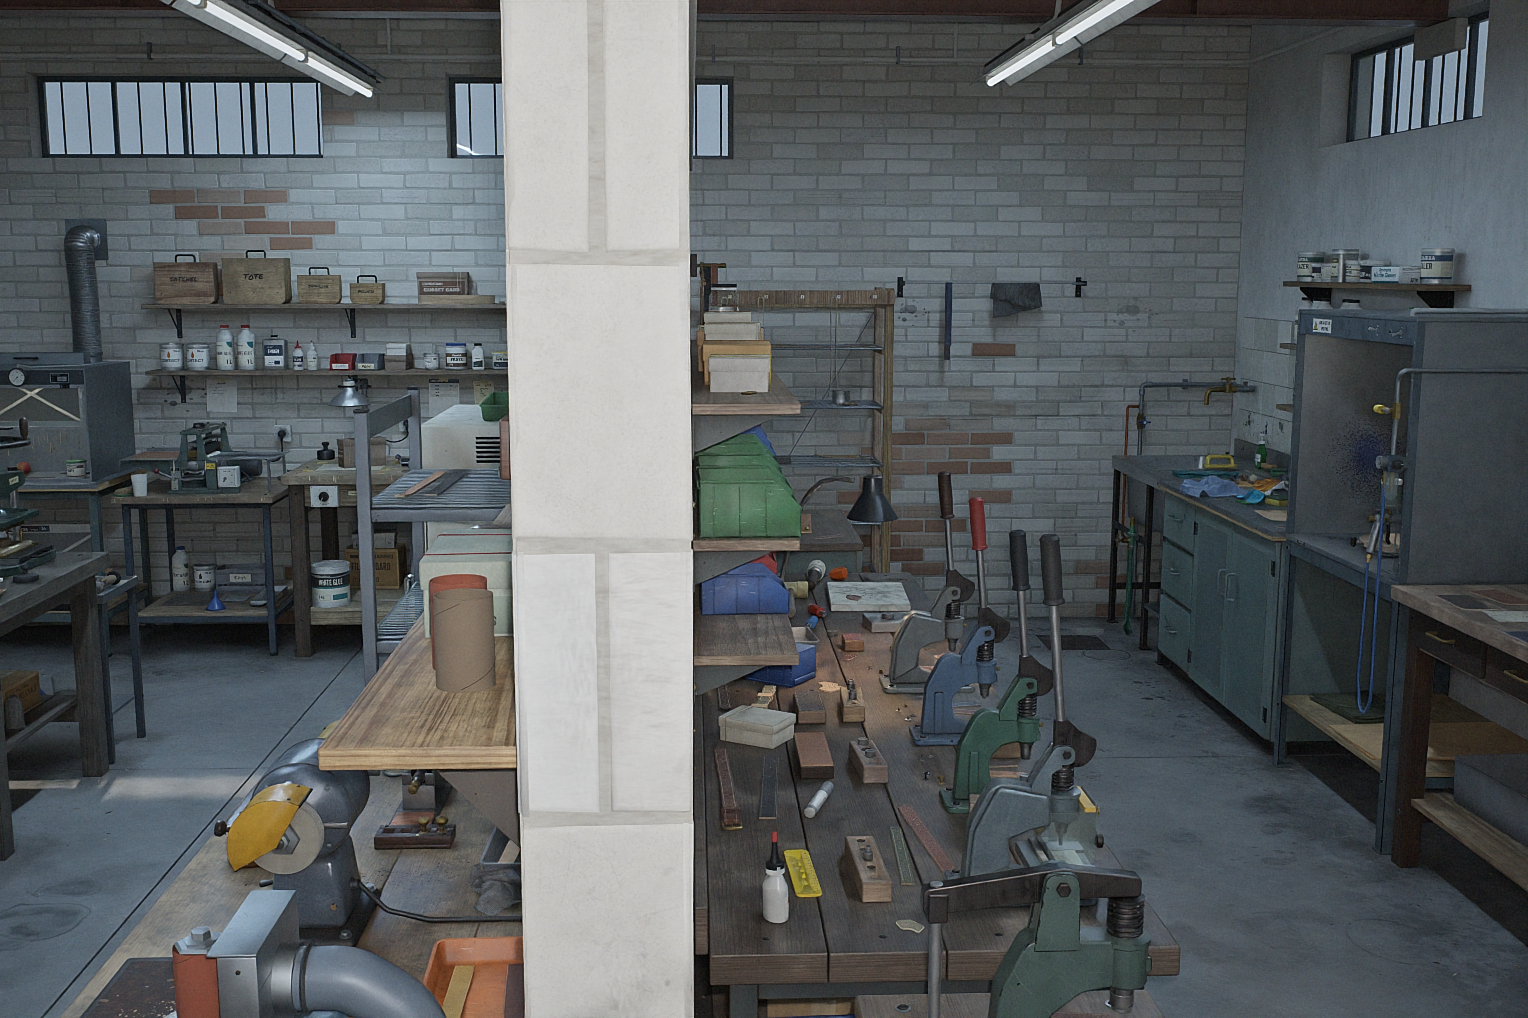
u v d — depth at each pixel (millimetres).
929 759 2915
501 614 1628
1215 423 7759
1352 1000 3754
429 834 2466
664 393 1179
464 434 3531
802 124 7437
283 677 6715
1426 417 4476
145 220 7385
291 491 6942
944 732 3033
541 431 1179
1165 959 2111
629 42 1135
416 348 7535
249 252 7428
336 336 7509
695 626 2666
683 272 1165
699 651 2493
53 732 5912
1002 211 7543
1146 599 7210
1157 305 7651
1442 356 4448
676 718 1221
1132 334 7669
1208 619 6188
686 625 1209
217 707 6255
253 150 7468
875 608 4171
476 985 1988
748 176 7466
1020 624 2620
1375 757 4773
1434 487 4511
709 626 2667
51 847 4737
